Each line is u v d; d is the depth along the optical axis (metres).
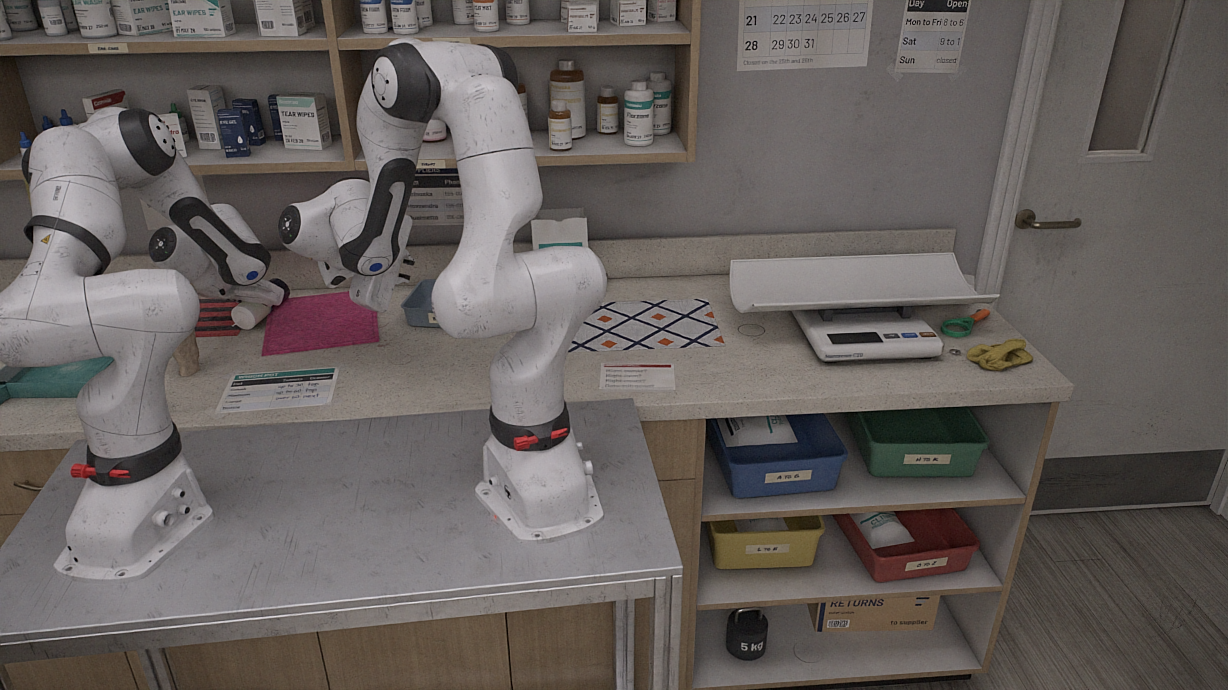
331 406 1.684
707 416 1.711
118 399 1.215
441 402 1.698
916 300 1.834
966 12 2.006
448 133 2.017
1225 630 2.399
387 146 1.401
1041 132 2.233
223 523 1.342
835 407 1.726
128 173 1.367
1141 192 2.332
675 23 1.875
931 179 2.186
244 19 1.883
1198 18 2.133
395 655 1.949
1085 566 2.620
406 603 1.220
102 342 1.176
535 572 1.246
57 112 1.939
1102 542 2.714
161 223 2.075
